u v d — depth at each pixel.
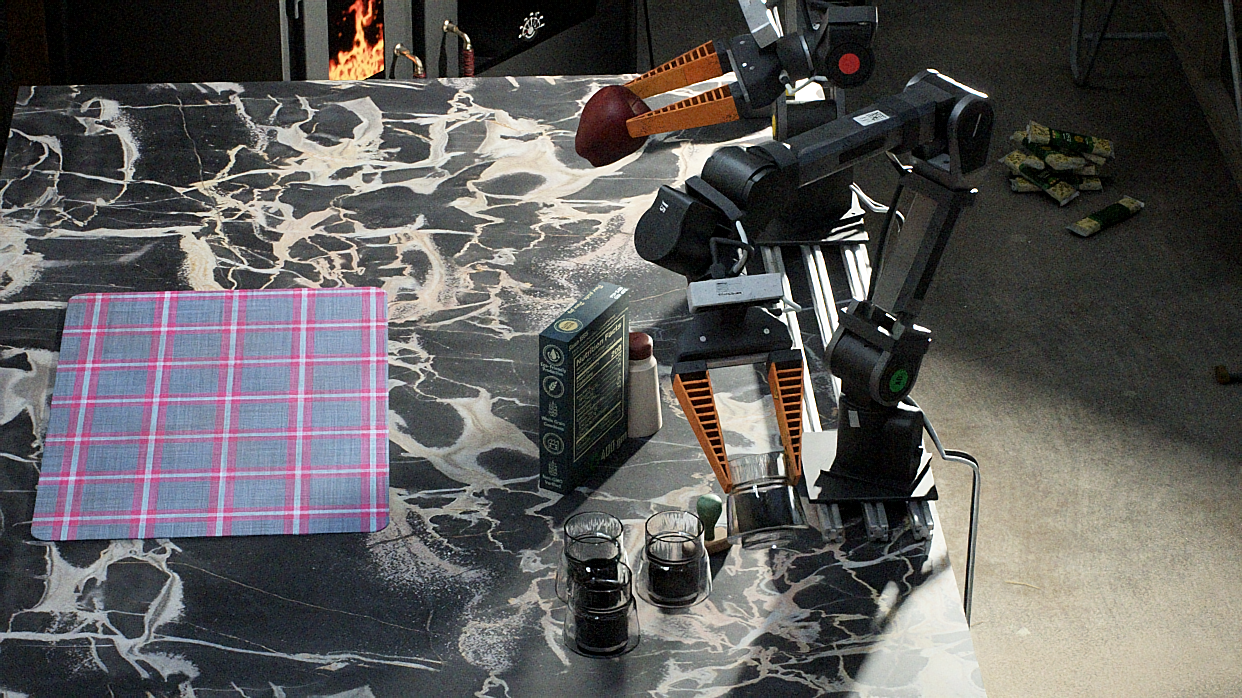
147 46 5.098
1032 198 5.866
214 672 3.286
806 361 3.825
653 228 3.236
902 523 3.530
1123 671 4.628
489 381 3.780
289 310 3.916
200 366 3.801
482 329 3.884
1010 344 5.417
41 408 3.721
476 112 4.384
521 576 3.438
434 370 3.801
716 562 3.463
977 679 3.286
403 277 3.991
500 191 4.188
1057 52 6.396
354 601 3.396
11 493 3.568
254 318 3.898
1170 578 4.830
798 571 3.450
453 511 3.544
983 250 5.697
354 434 3.675
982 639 4.692
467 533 3.507
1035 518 4.966
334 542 3.490
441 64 5.191
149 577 3.431
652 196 4.179
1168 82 6.284
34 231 4.086
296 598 3.400
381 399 3.741
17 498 3.559
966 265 5.650
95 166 4.239
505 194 4.181
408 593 3.409
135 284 3.971
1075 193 5.835
